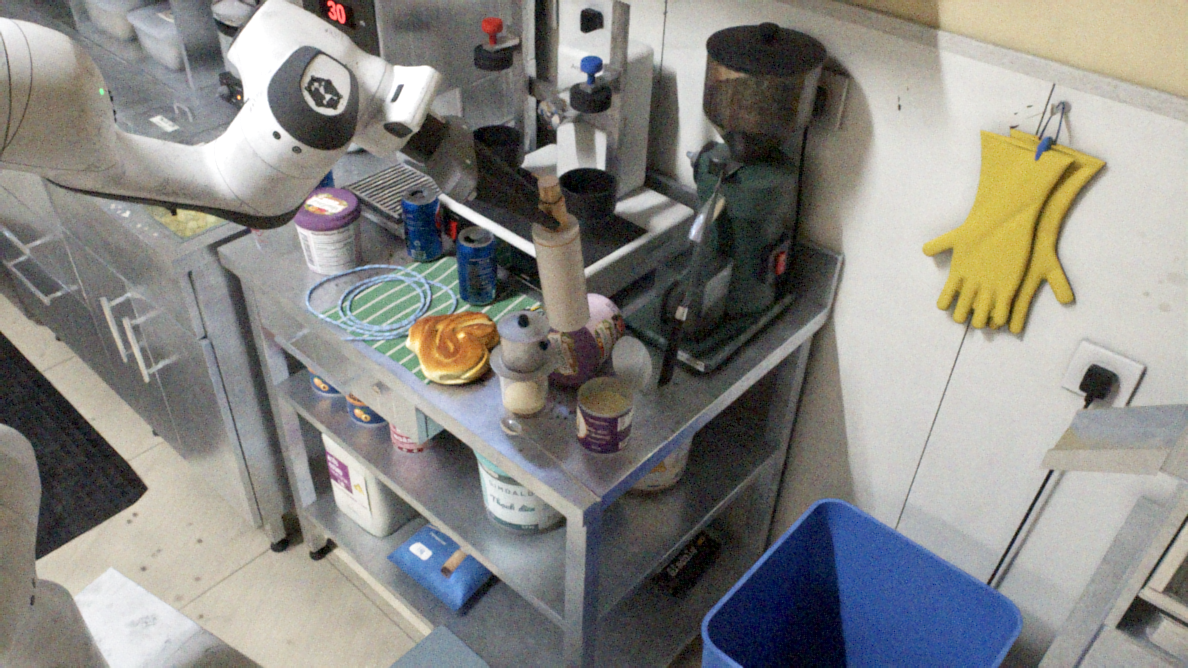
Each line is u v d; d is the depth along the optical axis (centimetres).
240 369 185.3
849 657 169.2
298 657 199.6
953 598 146.9
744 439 175.4
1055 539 147.8
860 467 169.4
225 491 212.1
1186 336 120.2
